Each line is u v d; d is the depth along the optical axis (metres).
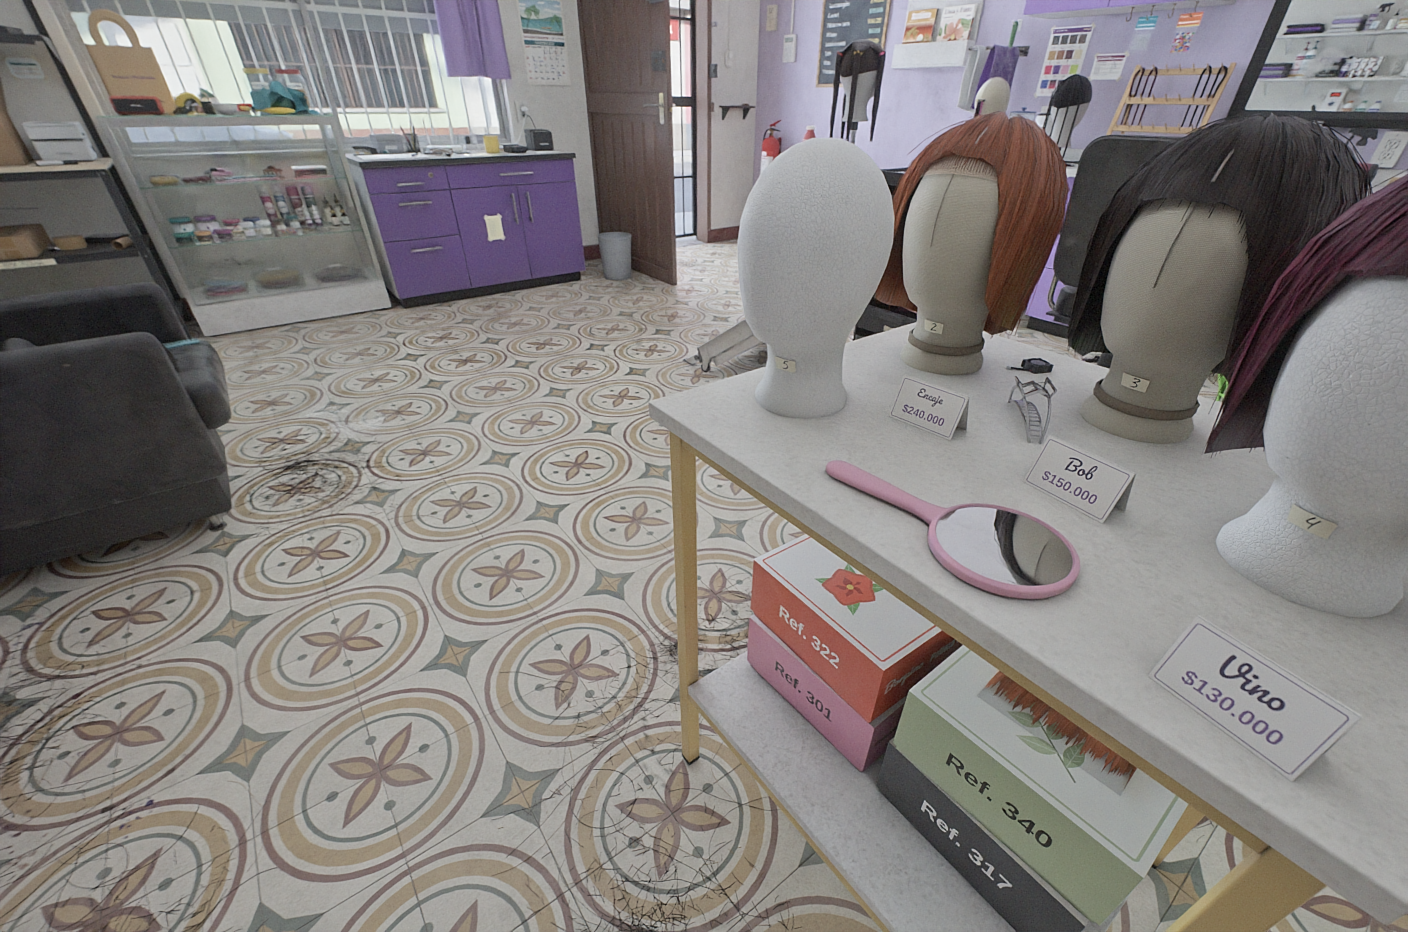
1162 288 0.545
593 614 1.451
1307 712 0.318
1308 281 0.380
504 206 3.529
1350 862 0.288
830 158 0.543
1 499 1.333
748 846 1.005
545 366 2.777
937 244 0.687
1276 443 0.406
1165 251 0.535
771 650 0.943
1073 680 0.378
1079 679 0.378
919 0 3.536
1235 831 0.346
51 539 1.479
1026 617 0.423
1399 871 0.285
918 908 0.722
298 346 2.964
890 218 0.589
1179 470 0.595
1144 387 0.628
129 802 1.057
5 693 1.245
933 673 0.725
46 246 2.750
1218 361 0.590
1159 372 0.607
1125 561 0.476
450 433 2.219
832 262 0.556
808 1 4.141
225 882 0.951
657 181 3.714
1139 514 0.530
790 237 0.546
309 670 1.302
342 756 1.134
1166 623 0.420
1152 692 0.370
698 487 1.929
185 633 1.387
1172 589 0.449
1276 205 0.487
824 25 4.096
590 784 1.093
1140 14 2.781
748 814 1.050
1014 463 0.603
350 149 3.384
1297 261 0.405
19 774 1.098
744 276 0.598
